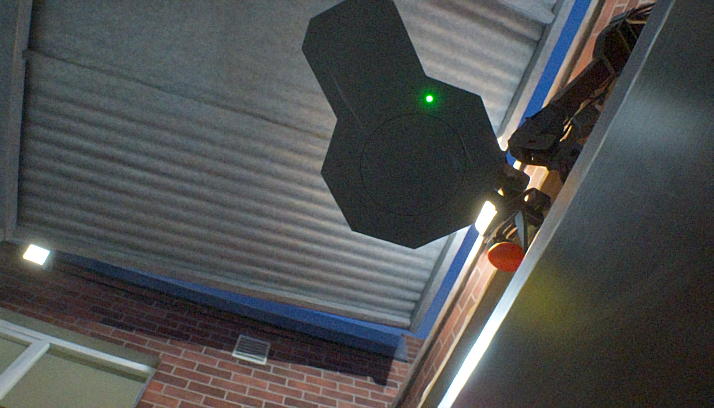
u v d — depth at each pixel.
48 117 1.845
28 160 1.903
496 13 1.896
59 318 2.368
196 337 2.655
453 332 2.010
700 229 0.493
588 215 0.483
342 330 3.209
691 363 0.575
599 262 0.507
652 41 0.412
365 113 0.467
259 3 1.773
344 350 3.054
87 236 2.106
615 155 0.456
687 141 0.451
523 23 1.926
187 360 2.456
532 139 0.729
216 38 1.801
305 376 2.682
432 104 0.464
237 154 2.031
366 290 2.440
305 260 2.302
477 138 0.479
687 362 0.574
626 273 0.514
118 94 1.838
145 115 1.897
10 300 2.336
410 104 0.464
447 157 0.487
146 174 2.014
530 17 1.926
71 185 1.981
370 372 2.930
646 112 0.439
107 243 2.133
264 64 1.880
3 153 1.776
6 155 1.780
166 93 1.814
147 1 1.710
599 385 0.585
